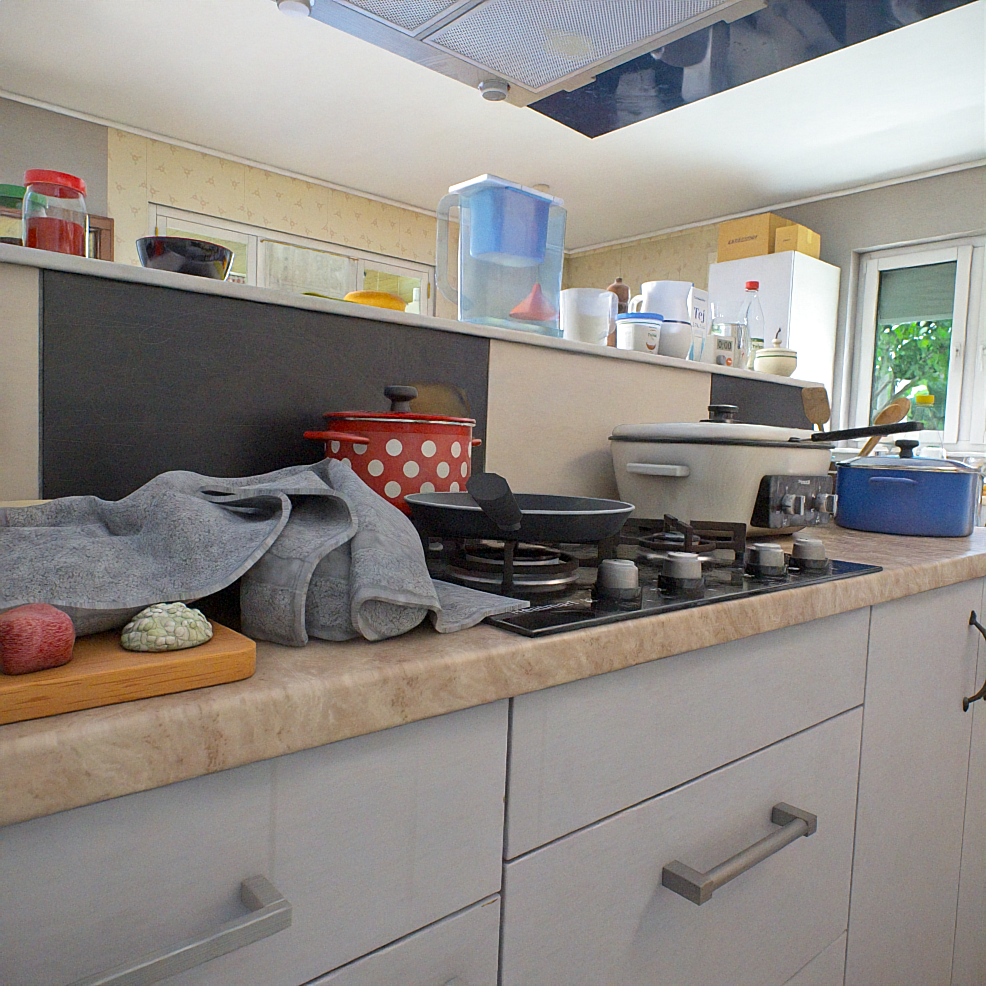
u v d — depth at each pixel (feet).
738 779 2.518
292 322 3.153
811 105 11.193
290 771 1.442
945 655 3.707
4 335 2.501
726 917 2.534
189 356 2.892
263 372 3.087
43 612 1.254
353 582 1.625
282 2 3.363
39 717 1.178
